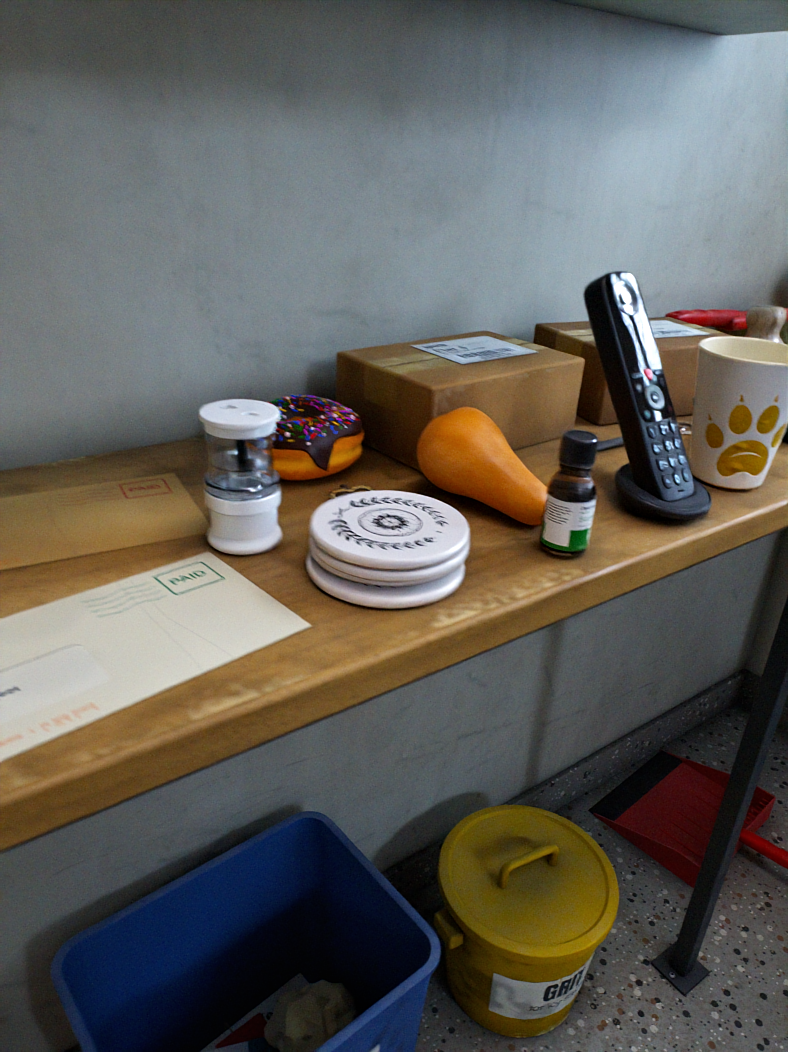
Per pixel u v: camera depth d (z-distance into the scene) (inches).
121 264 23.67
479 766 46.79
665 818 53.67
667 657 55.85
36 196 21.66
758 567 58.91
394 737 40.79
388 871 45.10
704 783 56.86
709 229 39.61
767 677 34.68
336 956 38.12
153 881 34.63
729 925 46.62
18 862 30.01
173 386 26.16
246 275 26.14
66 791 12.95
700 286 41.04
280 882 36.90
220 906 34.77
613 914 37.85
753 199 40.78
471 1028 40.43
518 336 34.67
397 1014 30.09
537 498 21.40
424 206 29.17
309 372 29.06
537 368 26.64
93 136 21.90
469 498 23.71
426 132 28.00
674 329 33.34
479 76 28.37
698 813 54.25
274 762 36.20
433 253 30.24
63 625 16.55
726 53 35.37
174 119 22.96
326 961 39.14
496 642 18.46
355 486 23.57
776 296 45.70
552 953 35.85
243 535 19.52
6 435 23.66
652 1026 41.00
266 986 38.92
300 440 23.19
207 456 25.67
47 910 31.77
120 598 17.61
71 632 16.34
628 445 23.17
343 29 24.83
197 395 26.80
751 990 43.05
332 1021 33.44
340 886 36.19
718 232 40.14
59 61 20.75
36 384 23.59
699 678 60.53
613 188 34.53
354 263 28.37
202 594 17.94
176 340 25.60
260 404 19.46
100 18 20.91
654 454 22.77
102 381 24.72
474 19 27.37
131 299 24.25
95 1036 32.36
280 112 24.69
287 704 15.18
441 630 17.26
